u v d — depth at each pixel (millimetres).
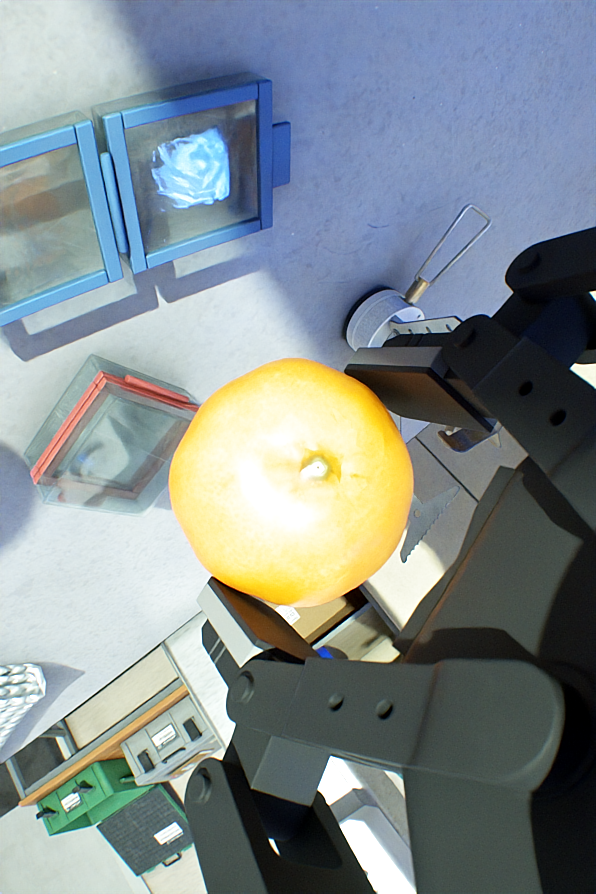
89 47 130
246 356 253
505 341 96
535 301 102
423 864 54
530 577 67
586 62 237
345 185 216
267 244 215
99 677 393
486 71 211
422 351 118
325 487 117
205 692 394
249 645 106
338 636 1611
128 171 150
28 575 267
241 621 113
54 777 1775
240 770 91
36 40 121
